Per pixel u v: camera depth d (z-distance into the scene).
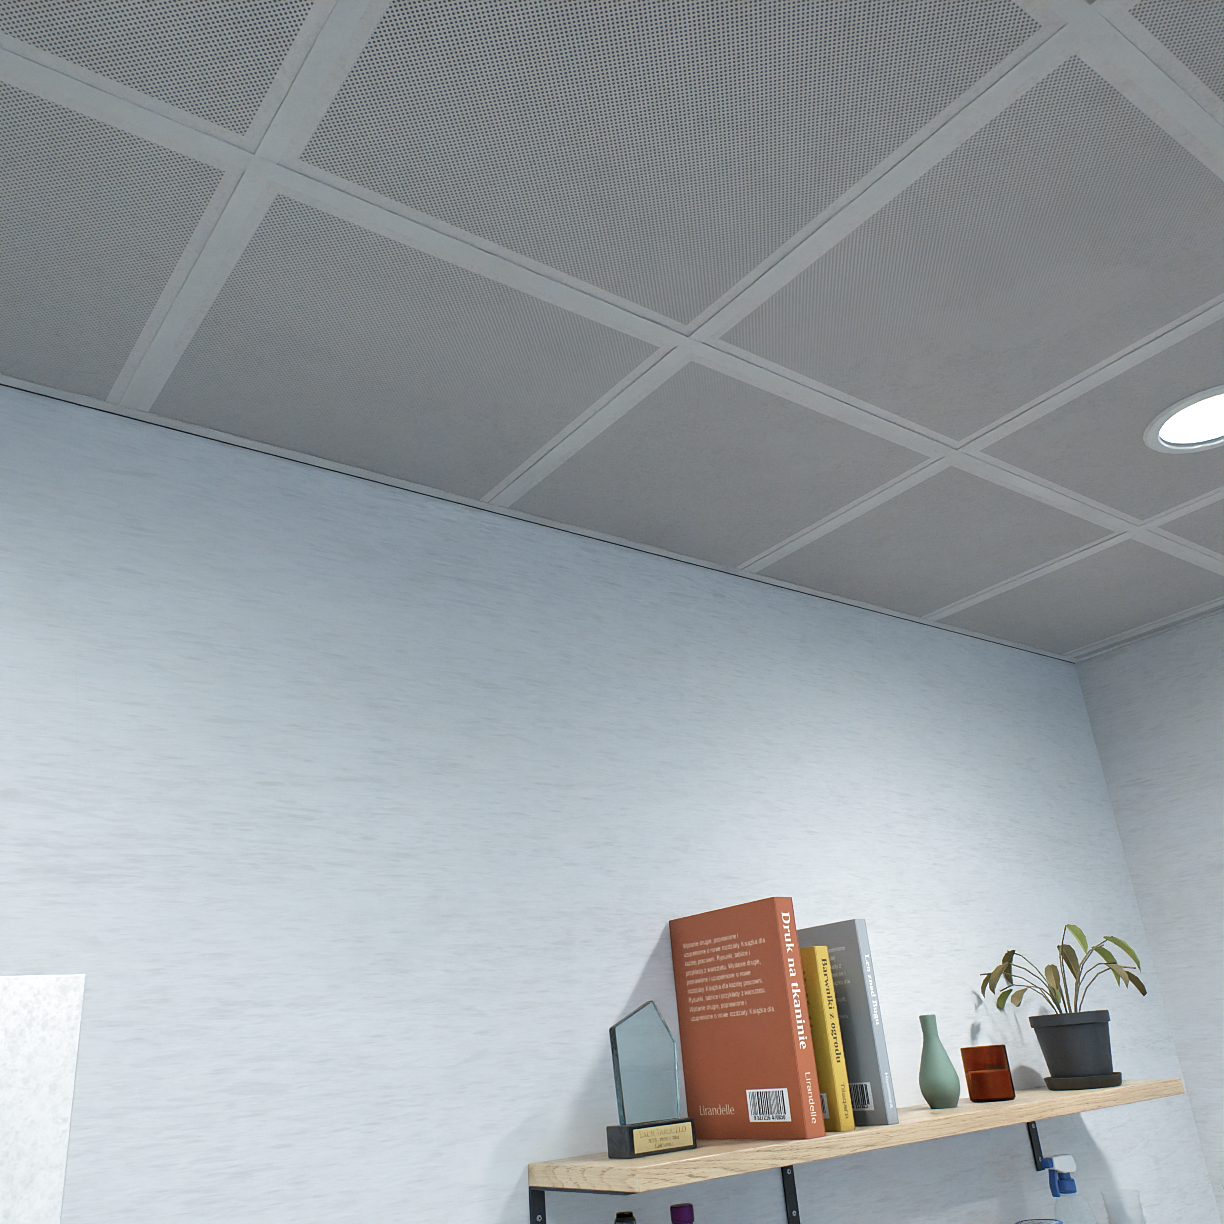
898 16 1.036
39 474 1.434
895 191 1.251
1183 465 1.940
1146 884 2.710
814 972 1.653
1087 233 1.346
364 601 1.667
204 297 1.322
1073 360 1.603
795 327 1.474
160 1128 1.247
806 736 2.182
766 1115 1.557
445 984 1.522
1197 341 1.583
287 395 1.523
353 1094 1.392
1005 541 2.184
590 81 1.076
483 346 1.456
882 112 1.142
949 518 2.064
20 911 1.241
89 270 1.262
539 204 1.224
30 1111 0.894
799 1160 1.472
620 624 1.980
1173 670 2.749
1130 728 2.812
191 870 1.370
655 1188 1.323
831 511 1.994
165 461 1.550
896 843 2.232
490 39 1.023
